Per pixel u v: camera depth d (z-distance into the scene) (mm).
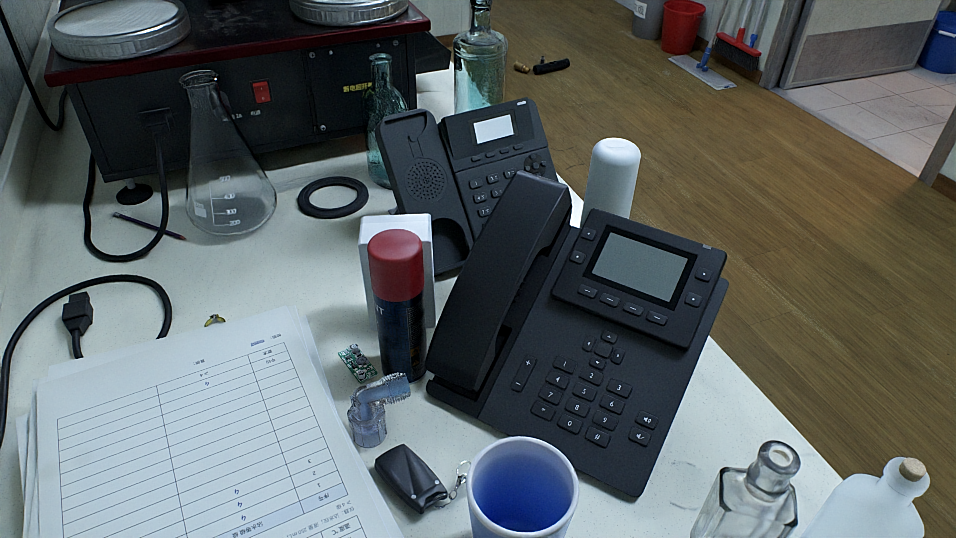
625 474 500
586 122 2899
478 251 570
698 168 2606
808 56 3105
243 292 677
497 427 540
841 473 1532
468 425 551
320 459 470
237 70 755
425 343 573
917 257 2178
